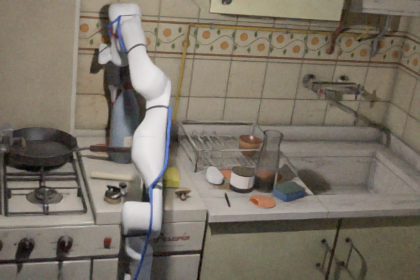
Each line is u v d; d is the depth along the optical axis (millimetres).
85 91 2410
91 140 2425
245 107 2627
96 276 2045
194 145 2326
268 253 2222
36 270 1975
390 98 2809
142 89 1884
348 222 2267
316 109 2726
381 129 2836
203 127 2585
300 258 2272
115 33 2125
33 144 2318
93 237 1989
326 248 2241
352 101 2761
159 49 2425
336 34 2566
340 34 2589
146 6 2345
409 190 2530
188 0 2380
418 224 2364
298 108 2699
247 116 2647
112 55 2192
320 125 2758
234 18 2459
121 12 2076
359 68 2703
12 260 1940
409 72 2682
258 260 2222
